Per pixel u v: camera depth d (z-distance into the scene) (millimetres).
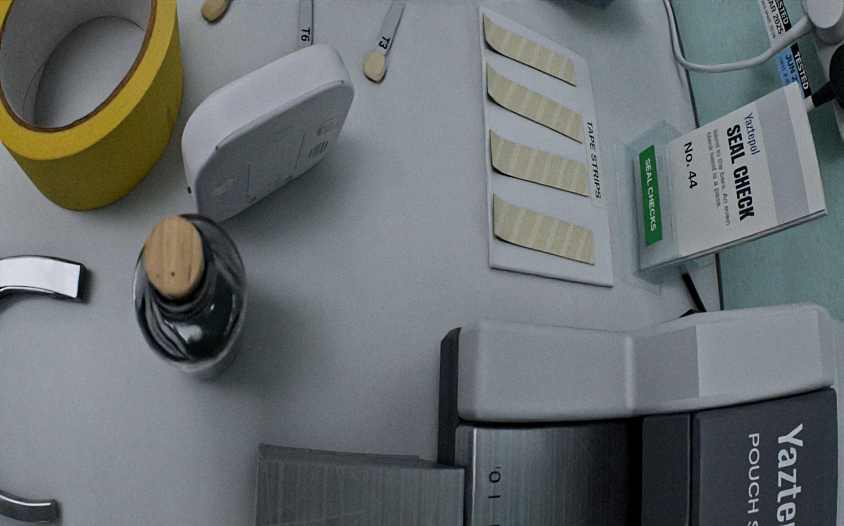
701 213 269
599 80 339
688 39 426
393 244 229
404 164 242
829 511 129
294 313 201
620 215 313
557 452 189
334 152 226
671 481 164
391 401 211
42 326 147
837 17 213
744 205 239
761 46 331
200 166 139
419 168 246
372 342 214
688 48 426
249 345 189
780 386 147
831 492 132
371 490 152
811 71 276
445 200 248
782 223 212
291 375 194
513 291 255
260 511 134
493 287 250
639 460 211
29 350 141
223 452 174
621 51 366
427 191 245
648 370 189
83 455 145
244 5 221
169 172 187
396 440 208
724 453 149
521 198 267
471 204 255
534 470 182
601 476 197
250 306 193
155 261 91
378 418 207
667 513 163
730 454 148
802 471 133
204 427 172
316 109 164
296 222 210
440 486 163
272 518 135
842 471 145
